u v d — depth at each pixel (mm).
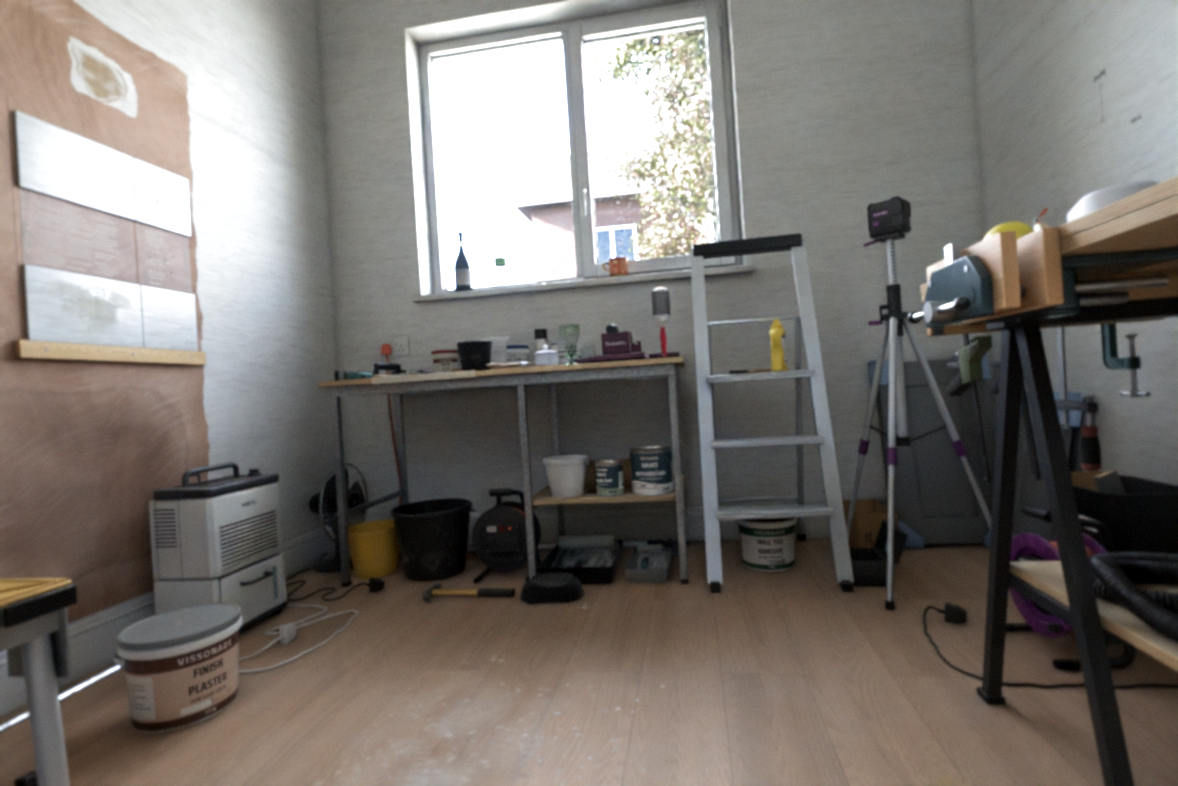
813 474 2480
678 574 2107
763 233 2506
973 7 2348
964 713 1154
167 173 1934
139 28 1876
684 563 2004
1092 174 1734
